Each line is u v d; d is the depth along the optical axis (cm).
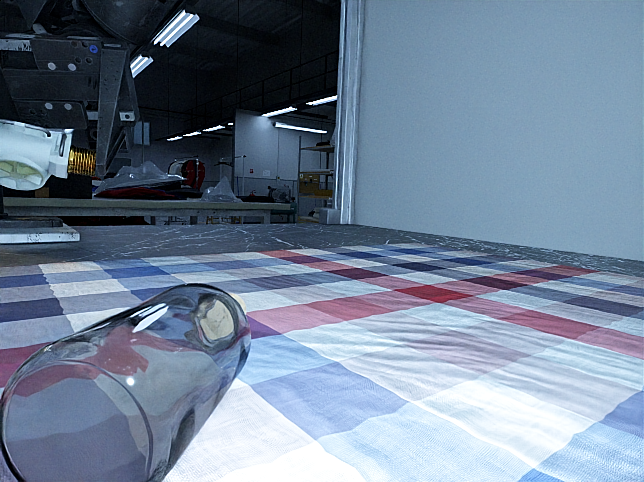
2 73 34.0
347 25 97.9
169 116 2009.2
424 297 31.4
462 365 18.9
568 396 16.4
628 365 19.8
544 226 68.5
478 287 35.8
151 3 39.6
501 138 73.7
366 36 98.8
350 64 98.3
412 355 19.9
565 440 13.3
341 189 101.7
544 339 23.0
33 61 35.2
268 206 227.6
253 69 1741.0
